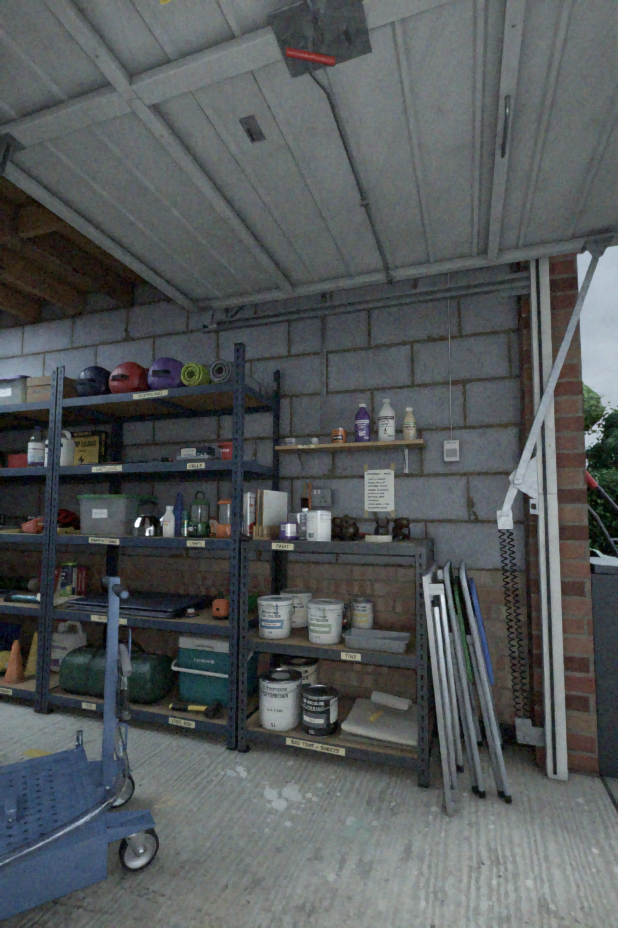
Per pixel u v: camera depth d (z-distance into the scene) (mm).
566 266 1935
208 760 1871
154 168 1463
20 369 3164
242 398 2081
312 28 994
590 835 1443
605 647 1799
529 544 1901
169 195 1587
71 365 3015
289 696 1937
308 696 1890
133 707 2143
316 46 1032
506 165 1393
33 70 1131
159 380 2251
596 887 1242
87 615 2255
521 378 2047
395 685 2191
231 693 1971
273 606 1981
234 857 1344
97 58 1070
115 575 2763
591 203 1618
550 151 1387
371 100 1219
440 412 2220
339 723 1989
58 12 972
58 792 1361
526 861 1334
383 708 1951
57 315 3130
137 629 2691
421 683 1722
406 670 2180
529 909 1172
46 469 2415
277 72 1142
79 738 1595
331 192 1568
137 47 1083
